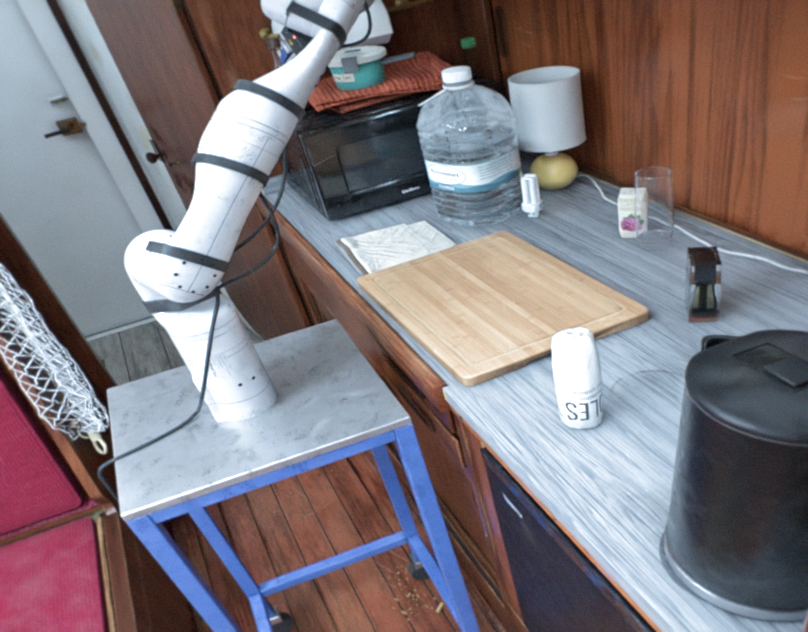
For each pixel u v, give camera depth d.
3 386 1.414
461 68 1.330
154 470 0.971
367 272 1.341
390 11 1.644
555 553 0.915
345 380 1.078
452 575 1.224
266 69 1.686
